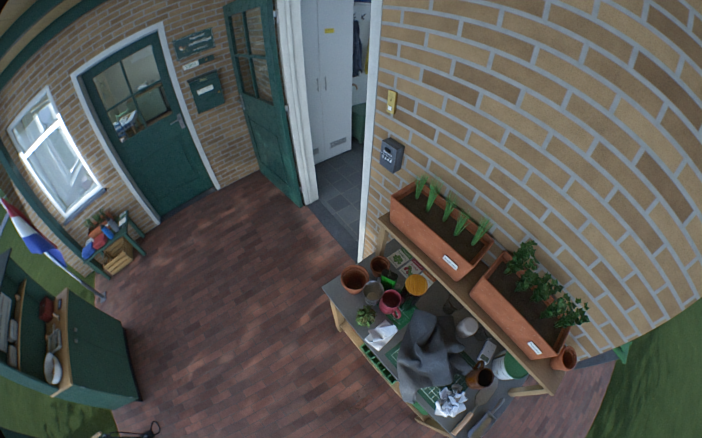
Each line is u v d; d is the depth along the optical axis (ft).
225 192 8.557
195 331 5.122
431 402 2.322
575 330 1.710
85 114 3.147
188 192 8.043
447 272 2.539
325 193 8.556
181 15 3.606
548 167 1.517
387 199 3.874
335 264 6.739
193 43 4.499
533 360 1.831
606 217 1.169
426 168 2.808
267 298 5.976
